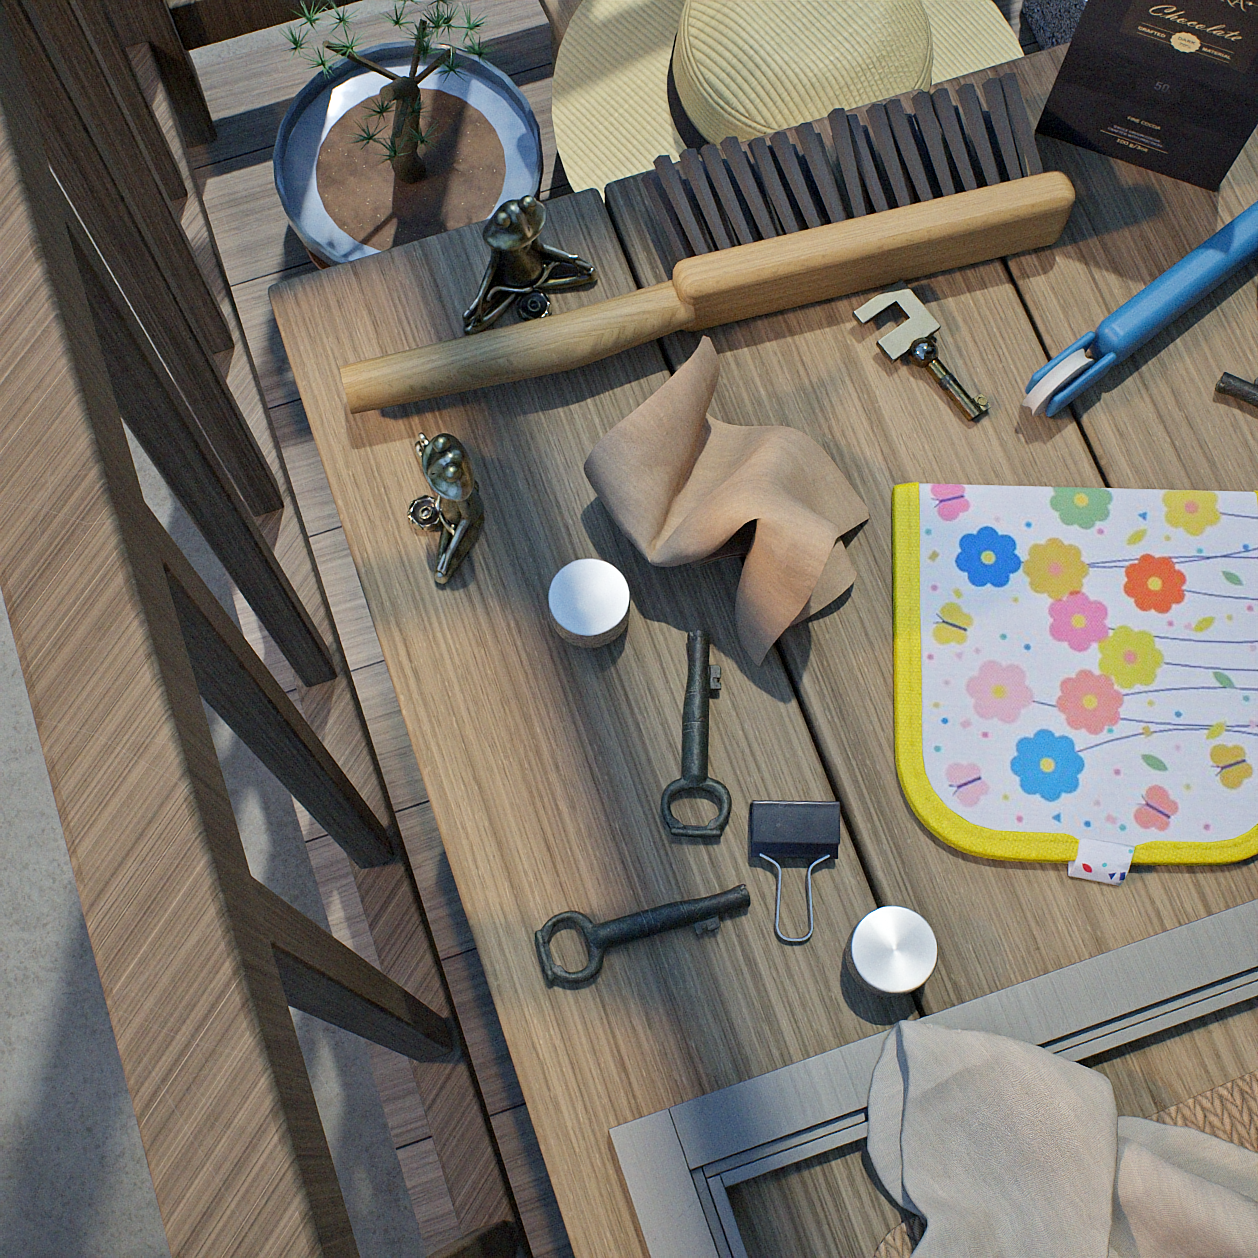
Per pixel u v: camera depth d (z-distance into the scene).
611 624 0.667
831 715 0.681
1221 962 0.641
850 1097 0.627
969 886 0.661
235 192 1.539
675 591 0.696
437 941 1.348
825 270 0.704
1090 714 0.673
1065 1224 0.610
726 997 0.650
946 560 0.691
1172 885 0.661
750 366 0.724
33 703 0.478
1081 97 0.723
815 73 1.160
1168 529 0.695
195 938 0.459
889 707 0.682
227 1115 0.446
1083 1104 0.614
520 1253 1.131
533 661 0.688
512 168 1.467
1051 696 0.675
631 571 0.698
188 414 0.831
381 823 1.214
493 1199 1.141
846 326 0.729
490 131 1.478
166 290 0.955
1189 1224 0.591
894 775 0.674
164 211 1.125
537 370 0.701
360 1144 1.735
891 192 0.748
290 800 1.836
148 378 0.757
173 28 1.400
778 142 0.725
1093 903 0.659
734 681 0.685
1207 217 0.743
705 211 0.713
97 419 0.516
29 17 0.728
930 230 0.702
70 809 0.469
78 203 0.855
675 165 0.752
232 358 1.317
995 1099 0.620
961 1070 0.619
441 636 0.691
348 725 1.234
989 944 0.655
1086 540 0.693
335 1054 1.760
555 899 0.660
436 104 1.486
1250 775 0.666
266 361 1.492
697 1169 0.625
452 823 0.669
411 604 0.695
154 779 0.471
